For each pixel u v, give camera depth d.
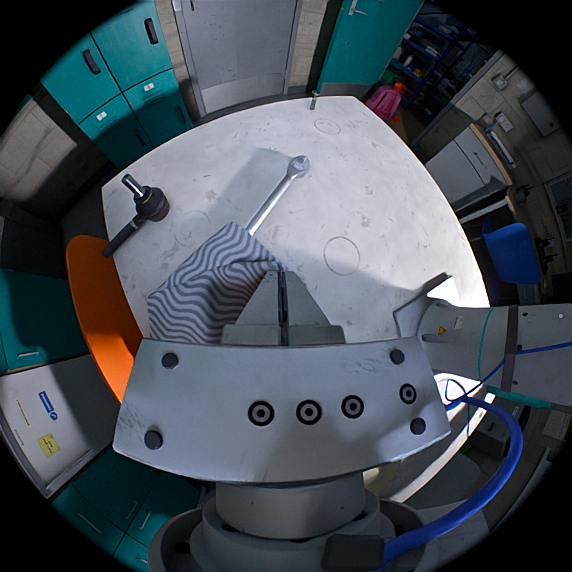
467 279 0.310
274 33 0.500
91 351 0.150
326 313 0.256
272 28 0.450
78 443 0.289
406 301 0.276
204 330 0.216
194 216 0.246
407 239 0.290
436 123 0.904
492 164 0.543
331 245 0.267
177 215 0.243
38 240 0.519
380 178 0.298
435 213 0.312
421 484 0.242
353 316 0.260
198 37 0.360
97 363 0.150
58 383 0.374
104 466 0.320
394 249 0.283
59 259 0.730
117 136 0.526
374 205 0.287
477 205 1.042
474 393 0.288
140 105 0.462
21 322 0.265
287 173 0.256
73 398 0.419
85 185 0.808
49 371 0.352
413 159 0.327
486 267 1.224
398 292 0.275
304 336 0.077
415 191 0.310
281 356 0.056
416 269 0.286
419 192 0.312
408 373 0.052
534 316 0.080
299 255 0.260
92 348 0.153
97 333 0.172
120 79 0.256
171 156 0.251
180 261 0.238
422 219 0.303
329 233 0.269
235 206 0.256
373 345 0.060
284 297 0.099
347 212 0.278
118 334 0.212
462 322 0.189
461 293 0.301
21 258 0.356
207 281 0.213
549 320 0.057
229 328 0.077
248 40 0.515
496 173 0.551
